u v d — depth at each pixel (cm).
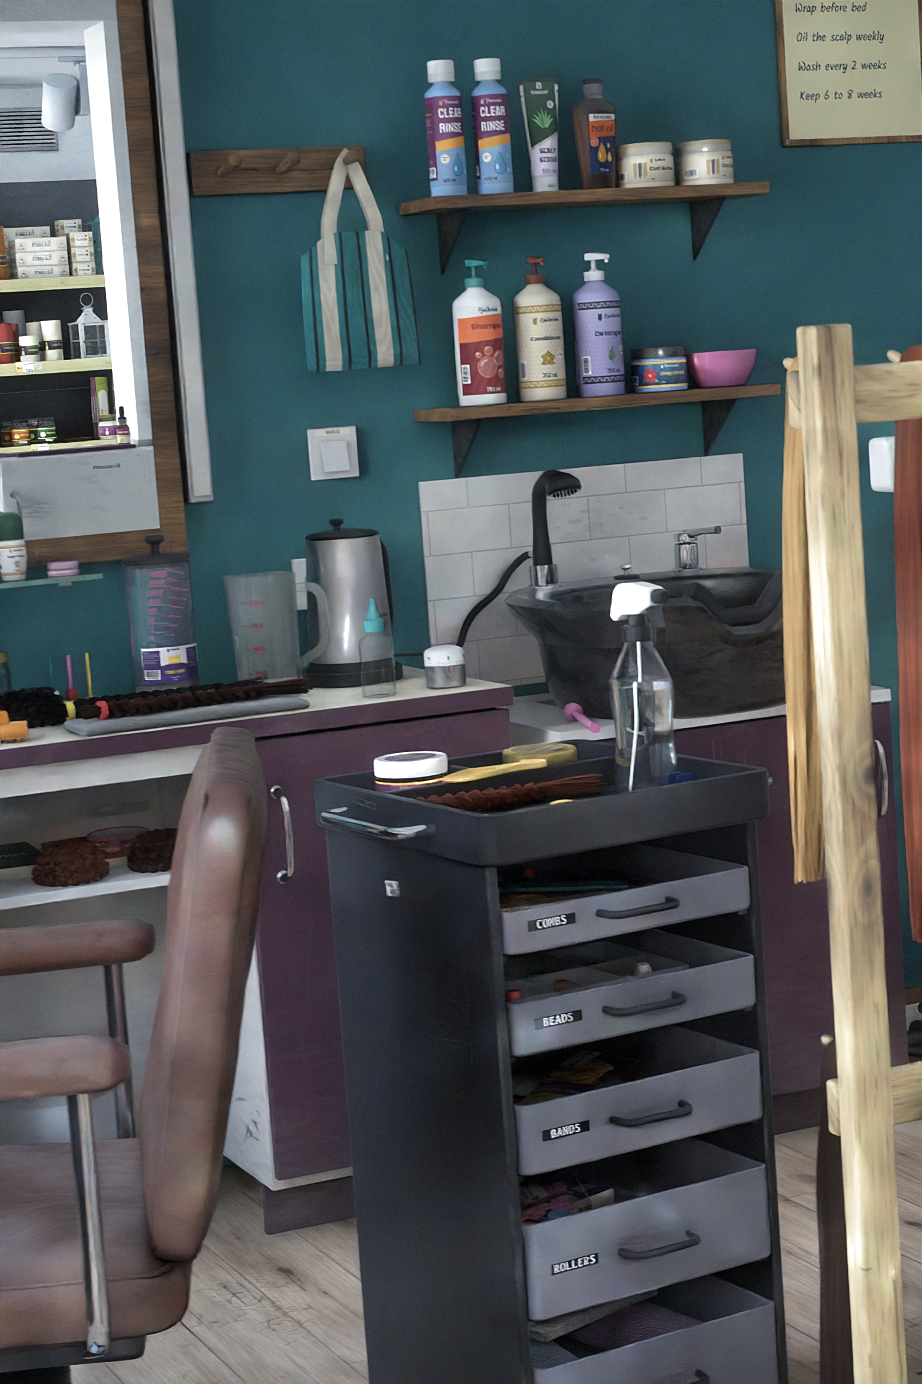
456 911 289.3
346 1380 349.5
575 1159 289.7
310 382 442.9
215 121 432.7
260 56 434.9
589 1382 292.6
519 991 300.7
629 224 464.5
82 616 430.3
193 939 249.0
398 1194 309.3
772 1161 304.1
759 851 431.5
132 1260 255.0
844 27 477.5
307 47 438.1
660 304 468.2
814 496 187.9
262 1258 400.3
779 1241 305.4
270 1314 376.1
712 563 475.6
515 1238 287.5
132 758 391.8
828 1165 202.5
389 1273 313.8
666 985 294.1
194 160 429.8
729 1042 306.4
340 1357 358.0
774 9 472.7
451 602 455.6
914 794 202.8
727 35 469.3
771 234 476.0
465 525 455.5
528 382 447.2
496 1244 290.5
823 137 477.6
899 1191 410.5
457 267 452.0
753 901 300.3
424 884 294.8
